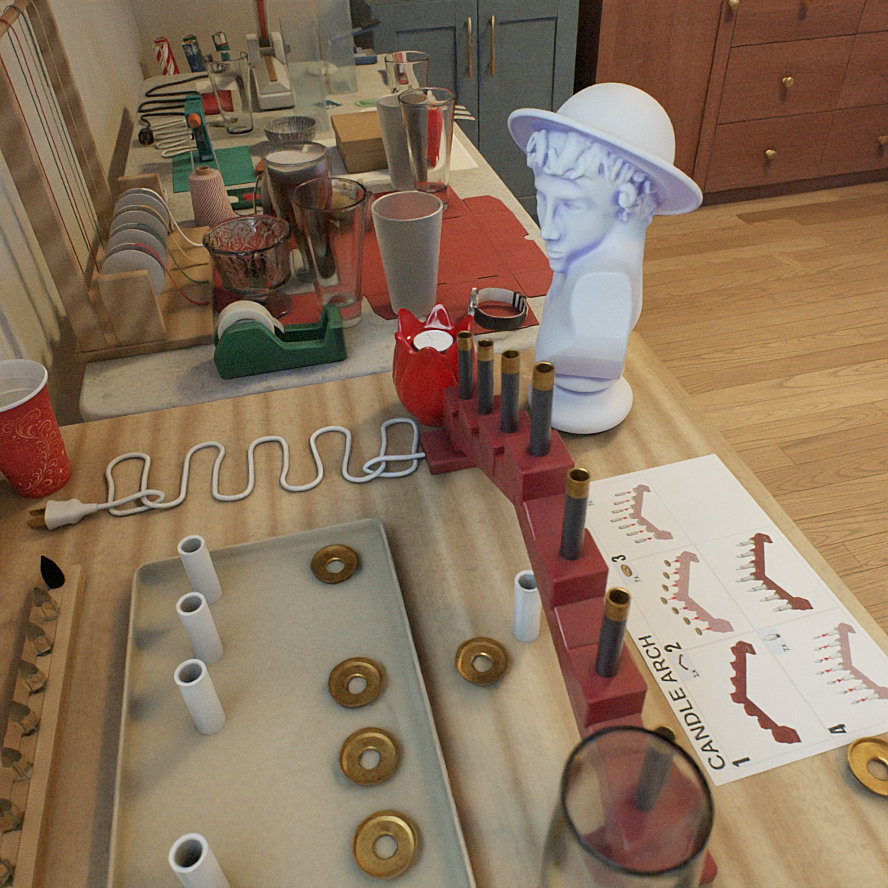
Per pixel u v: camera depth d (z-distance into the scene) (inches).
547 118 22.22
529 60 98.12
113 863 17.40
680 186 23.20
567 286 24.83
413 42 93.48
